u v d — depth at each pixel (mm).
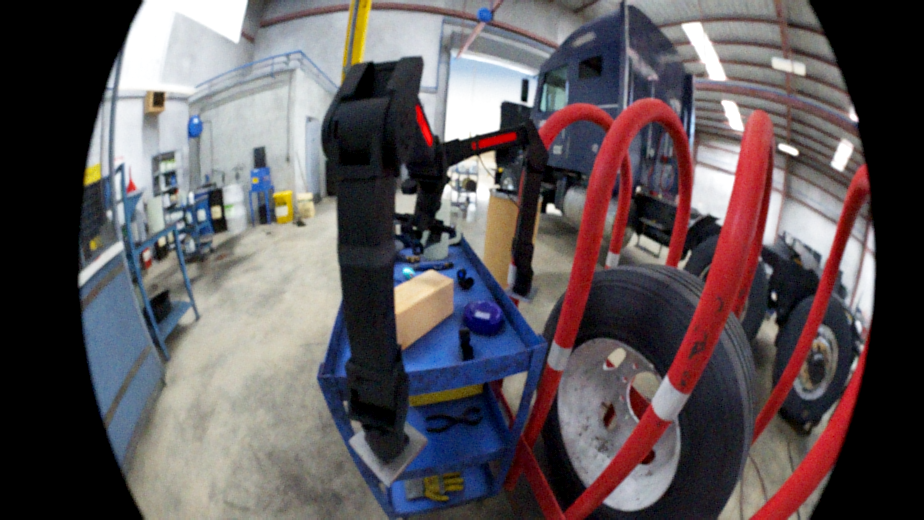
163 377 514
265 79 3039
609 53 2302
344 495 706
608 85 2463
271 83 3113
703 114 10319
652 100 418
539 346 458
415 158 377
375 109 175
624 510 479
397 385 264
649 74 2348
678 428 385
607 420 987
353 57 860
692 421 337
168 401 451
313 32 5054
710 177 12924
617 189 2821
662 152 2914
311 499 624
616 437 811
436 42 6737
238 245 2788
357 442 284
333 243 3252
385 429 257
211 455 472
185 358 808
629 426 789
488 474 825
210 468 413
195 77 1946
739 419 225
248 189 3686
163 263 1642
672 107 2703
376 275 216
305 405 1048
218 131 2843
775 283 1028
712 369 315
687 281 482
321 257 2789
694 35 4842
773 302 1164
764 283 906
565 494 766
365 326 230
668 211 2480
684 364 252
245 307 1603
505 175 5778
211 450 494
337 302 2004
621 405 852
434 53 6875
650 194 2754
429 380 399
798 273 721
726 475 203
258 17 3661
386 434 257
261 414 868
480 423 710
